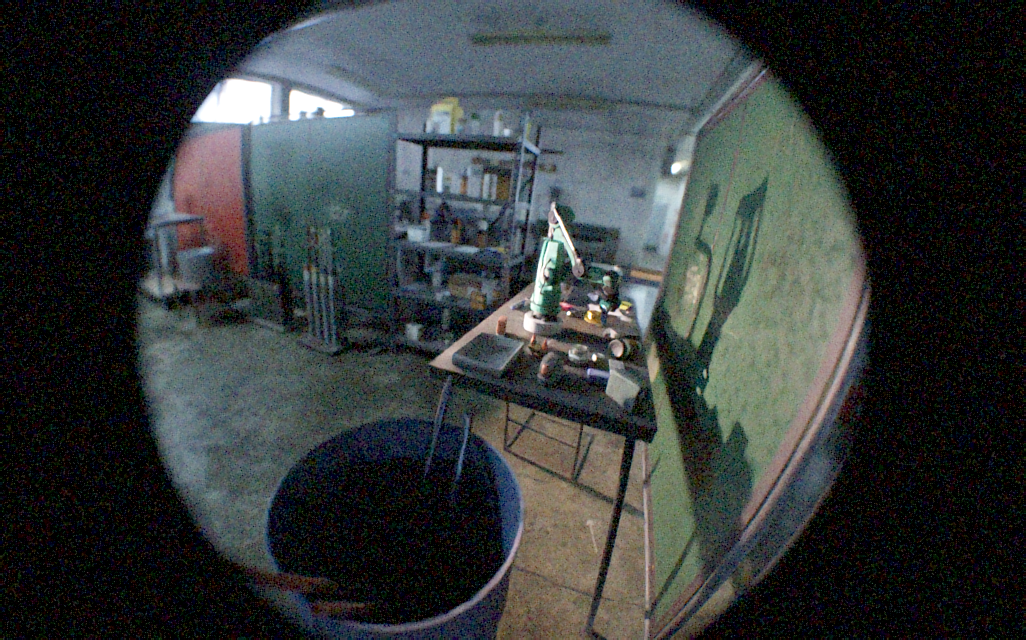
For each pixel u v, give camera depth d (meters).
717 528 0.617
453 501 0.717
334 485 0.719
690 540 0.724
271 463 1.389
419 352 2.621
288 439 1.550
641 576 1.114
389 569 0.970
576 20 2.913
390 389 2.094
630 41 3.146
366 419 1.791
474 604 0.413
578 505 1.420
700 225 1.364
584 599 1.025
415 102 6.861
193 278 2.418
